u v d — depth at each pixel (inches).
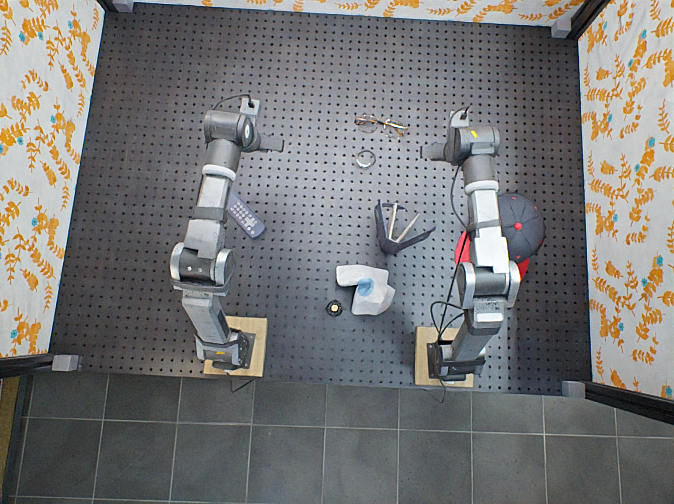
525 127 47.45
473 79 48.35
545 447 69.03
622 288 39.08
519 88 48.24
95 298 43.57
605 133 43.07
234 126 29.54
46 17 39.97
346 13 49.35
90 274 43.98
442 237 45.18
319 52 48.64
